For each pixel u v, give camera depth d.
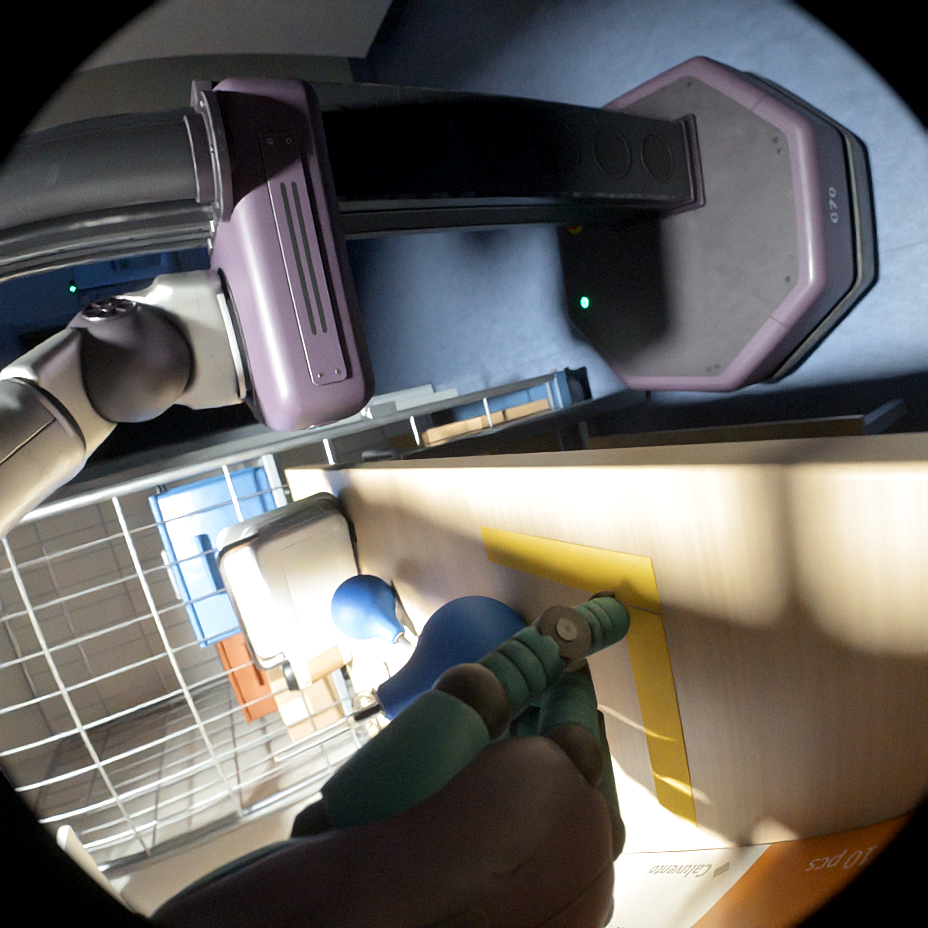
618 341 0.907
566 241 0.944
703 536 0.131
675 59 0.869
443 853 0.085
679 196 0.667
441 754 0.102
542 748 0.108
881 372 0.748
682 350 0.795
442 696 0.117
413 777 0.096
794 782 0.123
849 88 0.635
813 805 0.118
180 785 1.091
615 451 0.182
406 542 0.361
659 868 0.171
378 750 0.103
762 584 0.119
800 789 0.121
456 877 0.083
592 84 1.052
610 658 0.183
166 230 0.404
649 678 0.166
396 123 0.449
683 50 0.848
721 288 0.705
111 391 0.392
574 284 0.960
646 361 0.865
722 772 0.147
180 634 1.543
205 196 0.316
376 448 1.879
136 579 1.483
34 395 0.320
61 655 1.365
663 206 0.704
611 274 0.875
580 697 0.136
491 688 0.121
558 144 0.548
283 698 0.955
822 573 0.104
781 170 0.578
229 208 0.318
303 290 0.343
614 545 0.164
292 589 0.473
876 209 0.677
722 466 0.122
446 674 0.126
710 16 0.774
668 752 0.167
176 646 1.535
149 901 0.721
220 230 0.394
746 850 0.140
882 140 0.628
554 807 0.097
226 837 0.893
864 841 0.096
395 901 0.077
